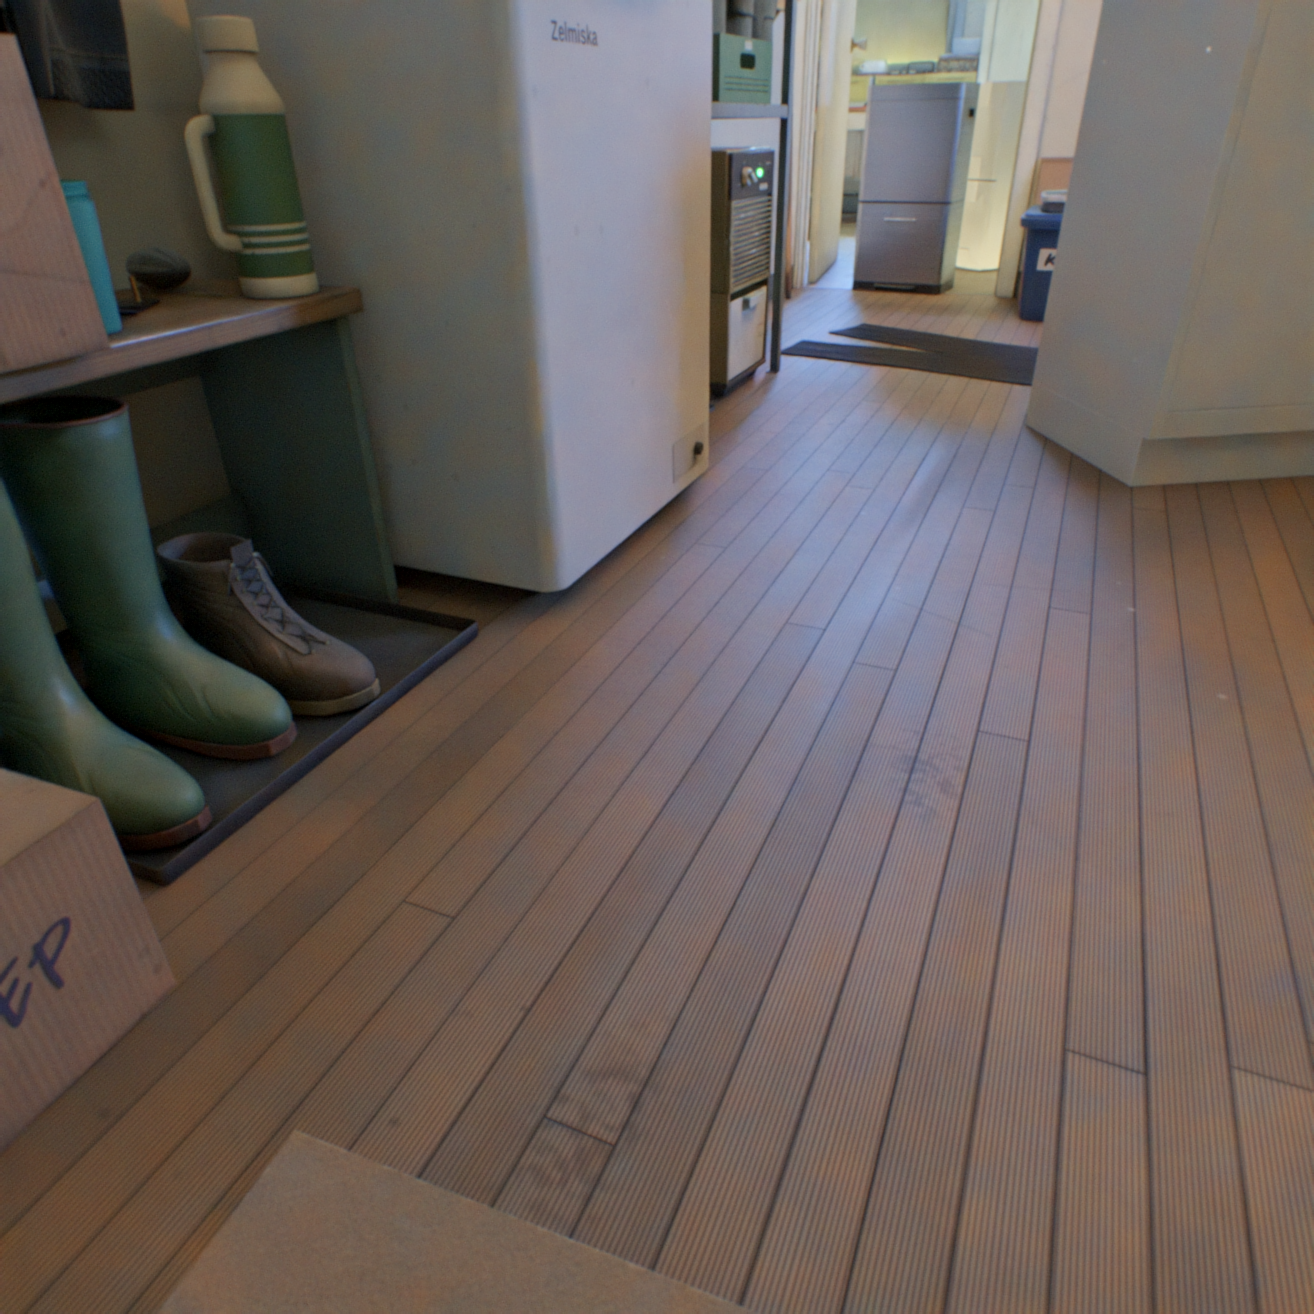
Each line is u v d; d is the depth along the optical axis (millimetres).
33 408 988
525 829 934
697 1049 708
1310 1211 595
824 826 929
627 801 970
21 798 672
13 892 619
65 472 917
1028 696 1132
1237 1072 682
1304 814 932
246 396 1283
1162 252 1622
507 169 1045
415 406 1251
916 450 1986
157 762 920
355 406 1219
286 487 1335
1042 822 929
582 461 1295
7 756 941
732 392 2447
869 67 6160
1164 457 1745
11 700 890
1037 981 758
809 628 1295
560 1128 654
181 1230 598
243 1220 587
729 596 1387
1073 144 3349
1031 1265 570
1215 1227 587
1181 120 1549
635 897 849
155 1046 719
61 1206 613
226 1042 721
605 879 870
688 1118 659
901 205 3656
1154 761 1013
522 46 994
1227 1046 701
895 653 1229
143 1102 677
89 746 908
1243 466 1775
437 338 1186
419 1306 542
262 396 1271
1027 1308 549
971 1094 671
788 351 2852
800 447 2020
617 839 918
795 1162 629
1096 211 1804
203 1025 735
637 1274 555
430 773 1018
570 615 1343
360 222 1152
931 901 837
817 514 1672
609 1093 677
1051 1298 554
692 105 1409
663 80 1306
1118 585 1395
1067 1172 620
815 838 914
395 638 1288
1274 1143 635
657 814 951
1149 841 901
